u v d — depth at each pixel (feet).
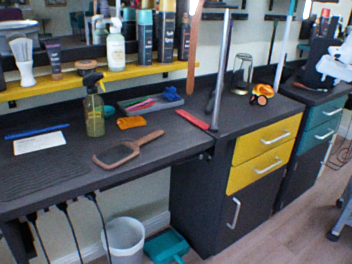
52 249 3.864
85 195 2.632
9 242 1.963
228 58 4.319
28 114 2.783
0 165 2.212
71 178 2.139
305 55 5.730
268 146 3.642
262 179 3.993
